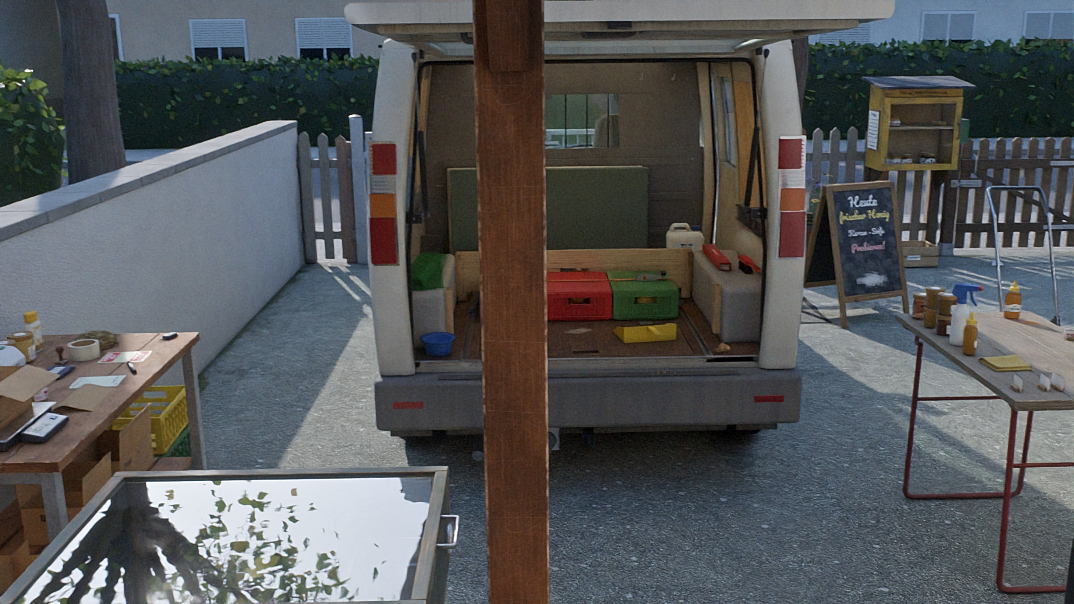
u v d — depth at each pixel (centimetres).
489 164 115.2
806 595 334.0
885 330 634.8
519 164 115.2
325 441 468.3
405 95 375.8
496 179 115.6
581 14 250.5
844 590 336.7
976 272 787.6
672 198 572.7
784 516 389.5
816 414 494.6
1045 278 765.6
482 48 112.0
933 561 354.5
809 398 516.7
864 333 628.9
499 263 118.0
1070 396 304.8
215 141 651.9
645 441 464.0
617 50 362.6
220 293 608.1
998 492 402.6
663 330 426.8
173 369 524.0
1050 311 673.8
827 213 655.5
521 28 105.9
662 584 341.9
